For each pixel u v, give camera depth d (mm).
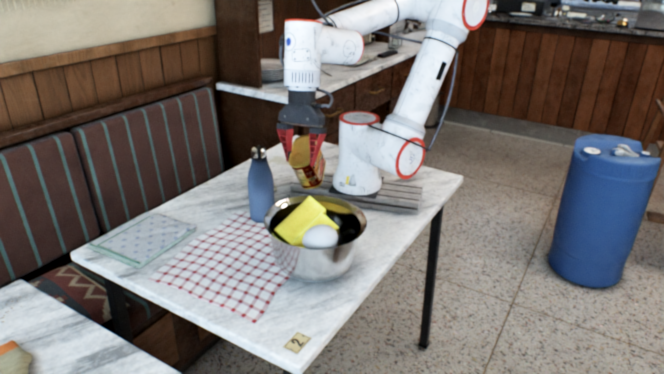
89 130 1656
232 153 2334
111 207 1773
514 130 4188
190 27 2023
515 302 2231
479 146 3930
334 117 2283
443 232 2756
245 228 1338
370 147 1321
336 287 1121
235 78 2176
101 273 1173
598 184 2124
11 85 1478
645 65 3533
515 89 4063
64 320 1005
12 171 1462
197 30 2041
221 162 2228
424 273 2412
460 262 2502
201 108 2073
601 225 2178
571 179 2250
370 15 1252
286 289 1111
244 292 1097
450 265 2477
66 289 1403
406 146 1267
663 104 2490
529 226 2834
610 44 3597
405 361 1904
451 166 3568
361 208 1453
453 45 1280
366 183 1424
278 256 1114
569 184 2268
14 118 1508
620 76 3642
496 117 4226
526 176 3443
